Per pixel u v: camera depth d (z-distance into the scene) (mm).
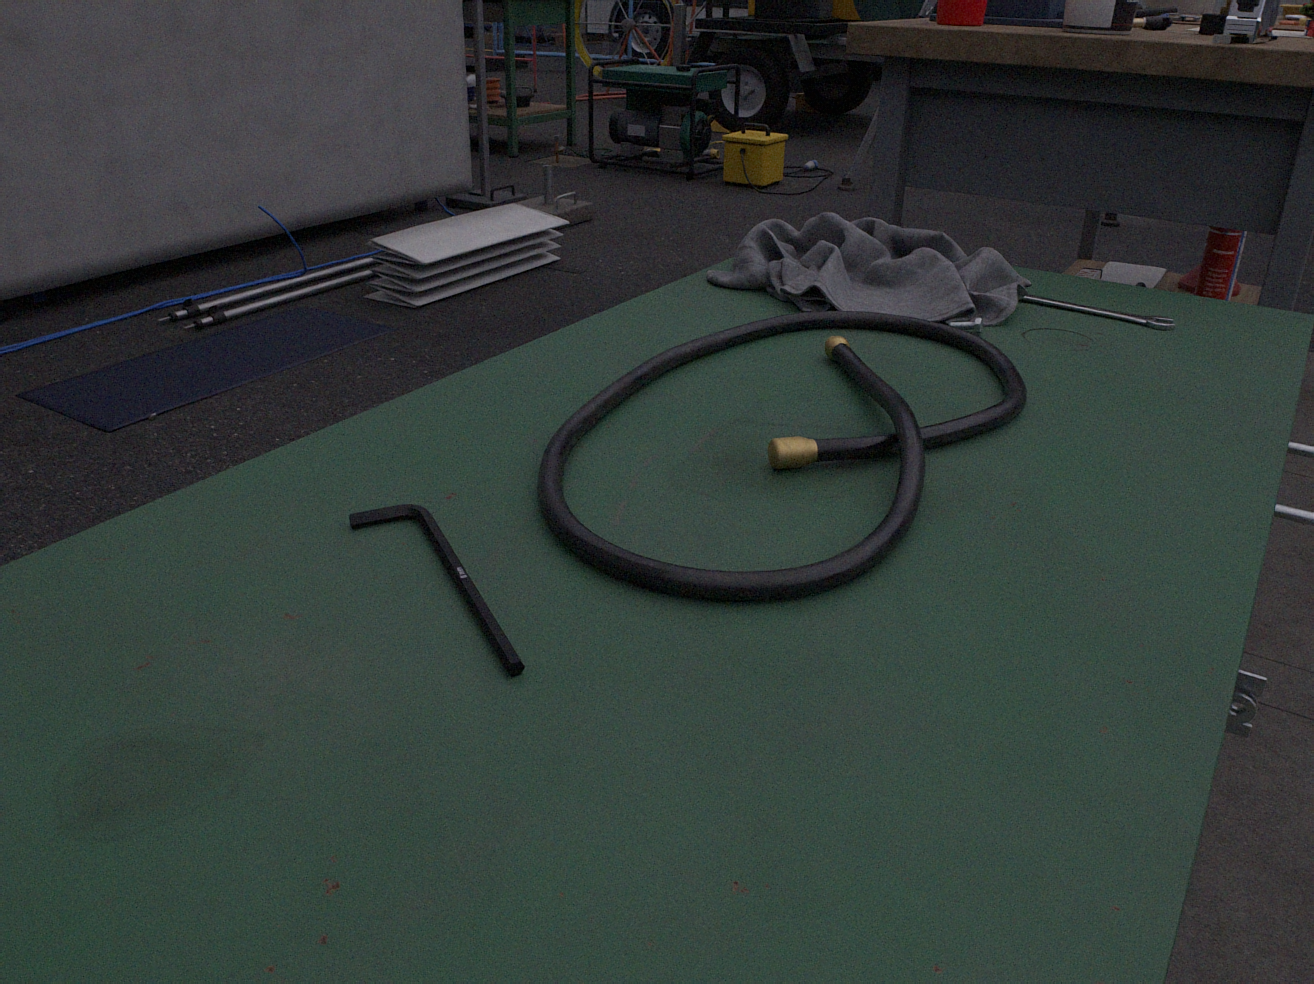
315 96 3708
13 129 2880
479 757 460
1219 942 1130
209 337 2912
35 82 2896
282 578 590
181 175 3351
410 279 3215
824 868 405
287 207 3732
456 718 483
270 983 354
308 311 3138
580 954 368
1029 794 443
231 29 3363
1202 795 442
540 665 521
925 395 858
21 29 2827
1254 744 1428
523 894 392
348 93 3825
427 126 4201
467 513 663
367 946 369
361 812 428
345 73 3790
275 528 642
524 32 13608
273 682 505
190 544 622
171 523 645
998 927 380
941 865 407
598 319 1028
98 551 613
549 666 520
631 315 1041
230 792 437
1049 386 882
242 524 645
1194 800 440
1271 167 1269
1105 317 1064
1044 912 386
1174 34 1389
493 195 4437
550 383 870
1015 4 1482
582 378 881
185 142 3332
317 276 3429
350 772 449
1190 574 608
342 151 3872
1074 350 968
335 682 506
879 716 489
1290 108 1212
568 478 710
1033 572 608
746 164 4950
